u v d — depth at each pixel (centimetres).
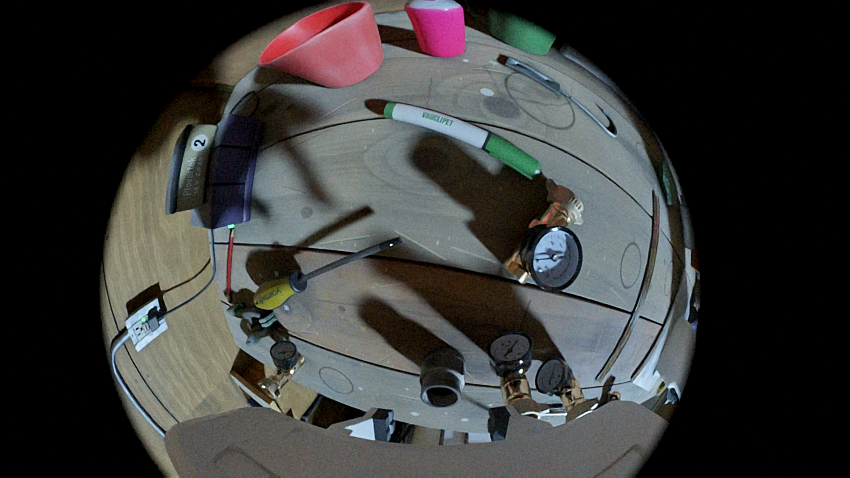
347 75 8.5
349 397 28.3
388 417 9.5
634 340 11.5
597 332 13.8
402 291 18.2
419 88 10.0
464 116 10.6
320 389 29.9
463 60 7.0
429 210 14.8
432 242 15.8
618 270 10.7
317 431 6.1
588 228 11.0
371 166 14.3
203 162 9.0
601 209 9.6
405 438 100.0
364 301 19.7
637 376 11.2
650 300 8.8
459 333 18.4
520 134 9.9
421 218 15.2
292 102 12.0
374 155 13.9
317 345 25.1
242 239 21.5
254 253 21.7
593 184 9.0
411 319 19.2
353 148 13.9
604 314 12.9
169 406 11.9
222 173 11.7
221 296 29.8
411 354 21.0
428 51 6.6
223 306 31.1
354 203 16.0
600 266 11.6
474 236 14.7
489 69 7.0
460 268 16.2
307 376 29.3
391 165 14.0
